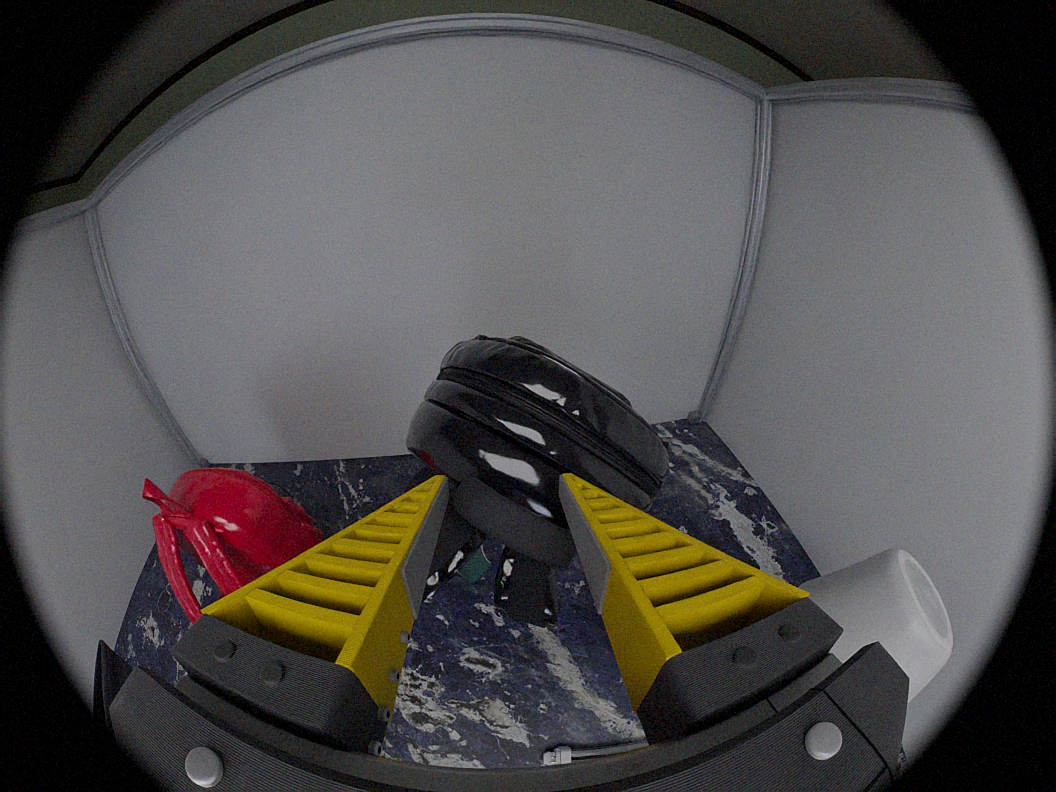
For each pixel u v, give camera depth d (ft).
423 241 1.499
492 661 1.139
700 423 2.615
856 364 1.064
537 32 0.845
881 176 0.570
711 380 2.405
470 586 1.495
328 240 1.370
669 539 0.232
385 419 2.139
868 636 0.257
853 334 1.060
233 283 1.323
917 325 0.633
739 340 2.079
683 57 0.887
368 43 0.735
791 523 1.555
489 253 1.605
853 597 0.374
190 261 1.124
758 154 1.292
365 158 1.162
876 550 0.820
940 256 0.405
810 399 1.439
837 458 1.217
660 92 1.105
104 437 0.865
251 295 1.406
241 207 1.086
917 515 0.601
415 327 1.784
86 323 0.659
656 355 2.197
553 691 1.002
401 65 0.886
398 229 1.432
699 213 1.586
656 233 1.650
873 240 0.779
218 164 0.871
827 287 1.184
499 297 1.768
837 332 1.174
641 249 1.704
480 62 0.953
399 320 1.738
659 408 2.534
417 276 1.608
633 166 1.391
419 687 0.989
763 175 1.336
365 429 2.162
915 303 0.621
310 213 1.253
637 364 2.217
